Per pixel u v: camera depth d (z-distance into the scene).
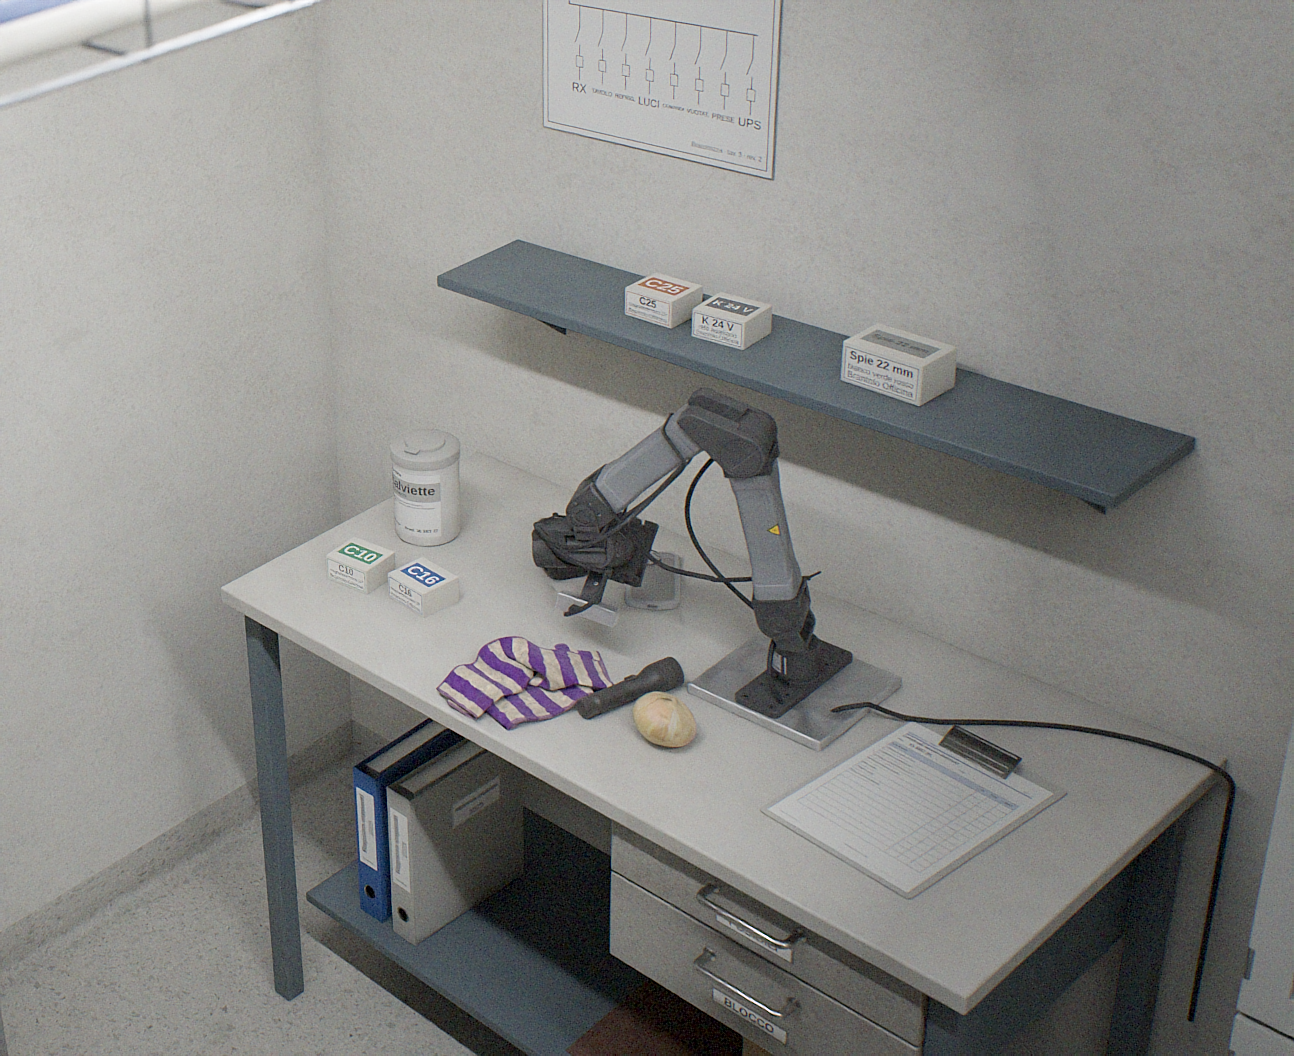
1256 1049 2.273
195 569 3.685
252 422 3.667
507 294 3.045
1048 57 2.408
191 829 3.889
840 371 2.686
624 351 3.139
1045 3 2.388
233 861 3.897
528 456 3.404
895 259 2.680
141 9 1.007
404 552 3.219
